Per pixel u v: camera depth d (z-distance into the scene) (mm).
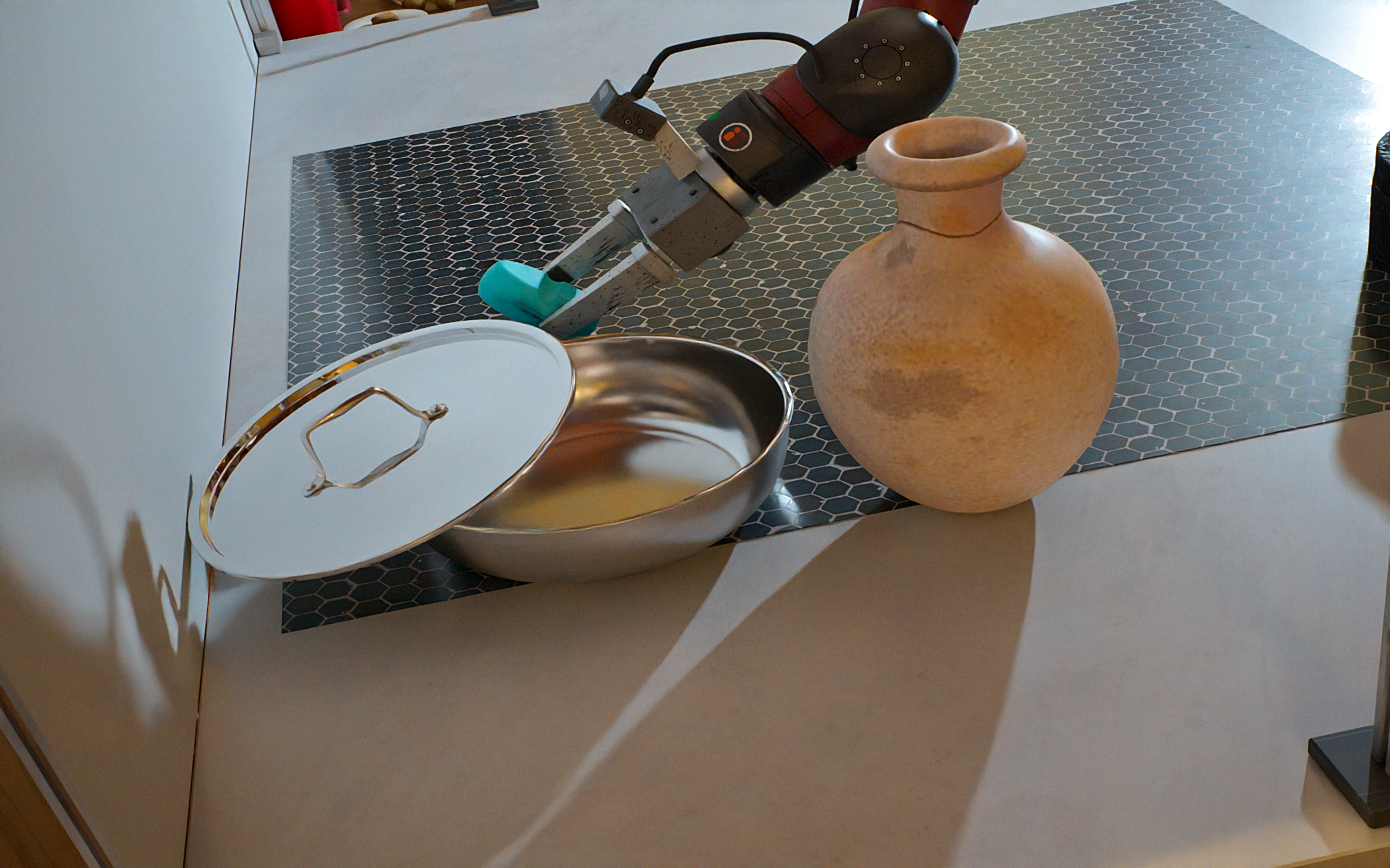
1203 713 854
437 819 866
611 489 1119
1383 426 1059
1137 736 846
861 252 973
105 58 1237
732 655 950
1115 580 960
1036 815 809
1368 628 893
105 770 785
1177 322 1212
